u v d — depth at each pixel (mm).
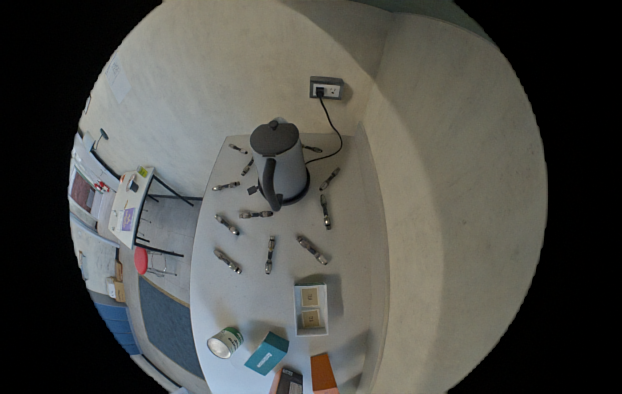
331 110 525
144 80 208
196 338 247
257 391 158
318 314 329
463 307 78
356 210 479
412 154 260
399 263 283
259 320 323
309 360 261
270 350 229
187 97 395
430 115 184
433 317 127
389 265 320
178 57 218
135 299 680
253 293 360
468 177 121
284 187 407
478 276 76
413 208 259
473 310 57
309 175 506
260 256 411
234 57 303
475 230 103
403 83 240
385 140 377
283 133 317
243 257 406
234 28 205
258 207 477
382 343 221
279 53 316
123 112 259
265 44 281
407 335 165
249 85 415
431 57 121
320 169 545
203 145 678
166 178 984
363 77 380
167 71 246
